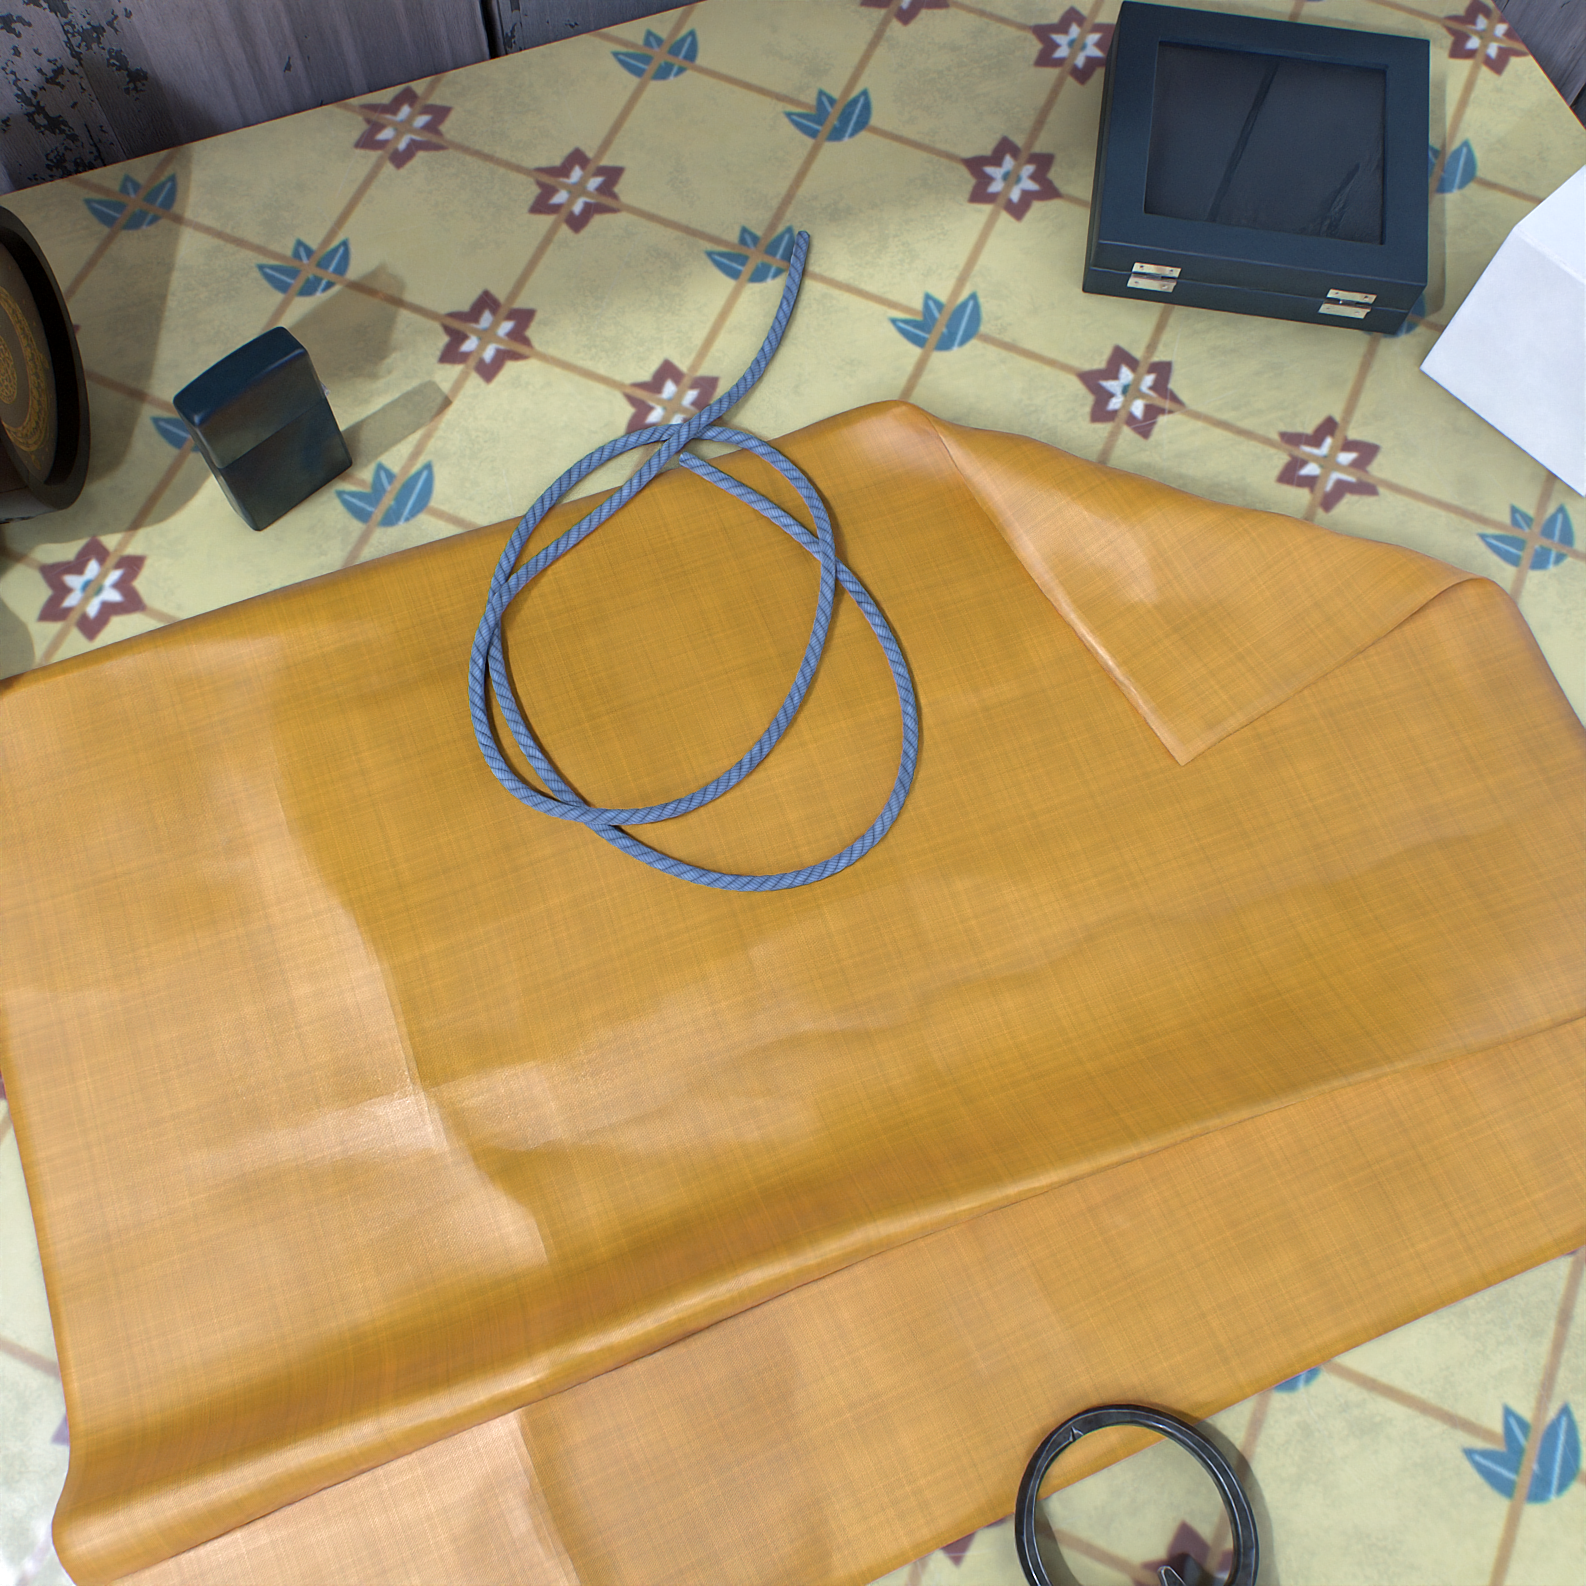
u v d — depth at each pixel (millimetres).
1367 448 475
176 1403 374
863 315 489
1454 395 482
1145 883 425
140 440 470
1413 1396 382
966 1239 393
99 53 491
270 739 437
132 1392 376
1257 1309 388
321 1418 359
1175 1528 371
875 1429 377
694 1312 364
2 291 427
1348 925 420
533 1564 366
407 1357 374
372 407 475
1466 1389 383
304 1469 353
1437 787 436
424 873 424
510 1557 366
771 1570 366
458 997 412
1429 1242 394
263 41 509
